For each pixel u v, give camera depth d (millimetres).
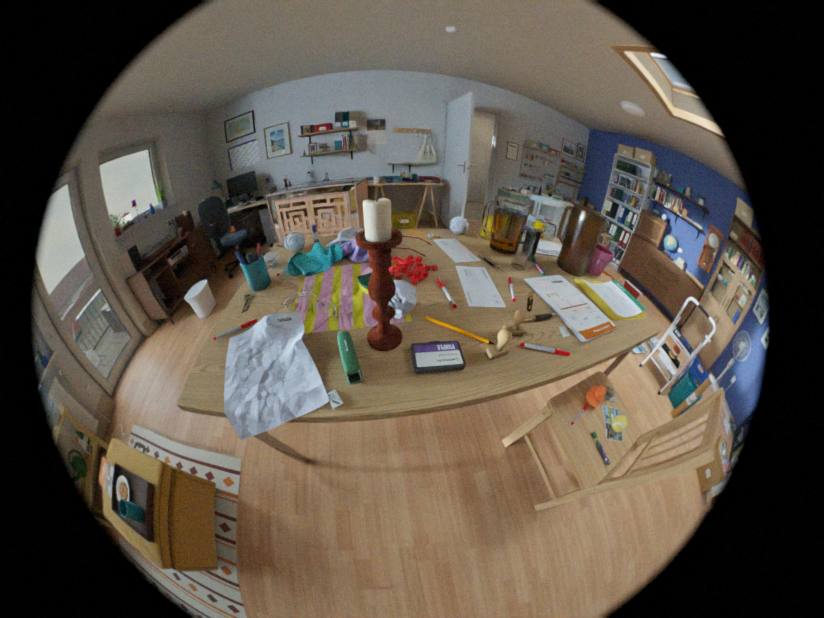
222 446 780
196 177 1858
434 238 896
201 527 323
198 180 1921
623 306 540
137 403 763
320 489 719
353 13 494
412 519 635
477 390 357
